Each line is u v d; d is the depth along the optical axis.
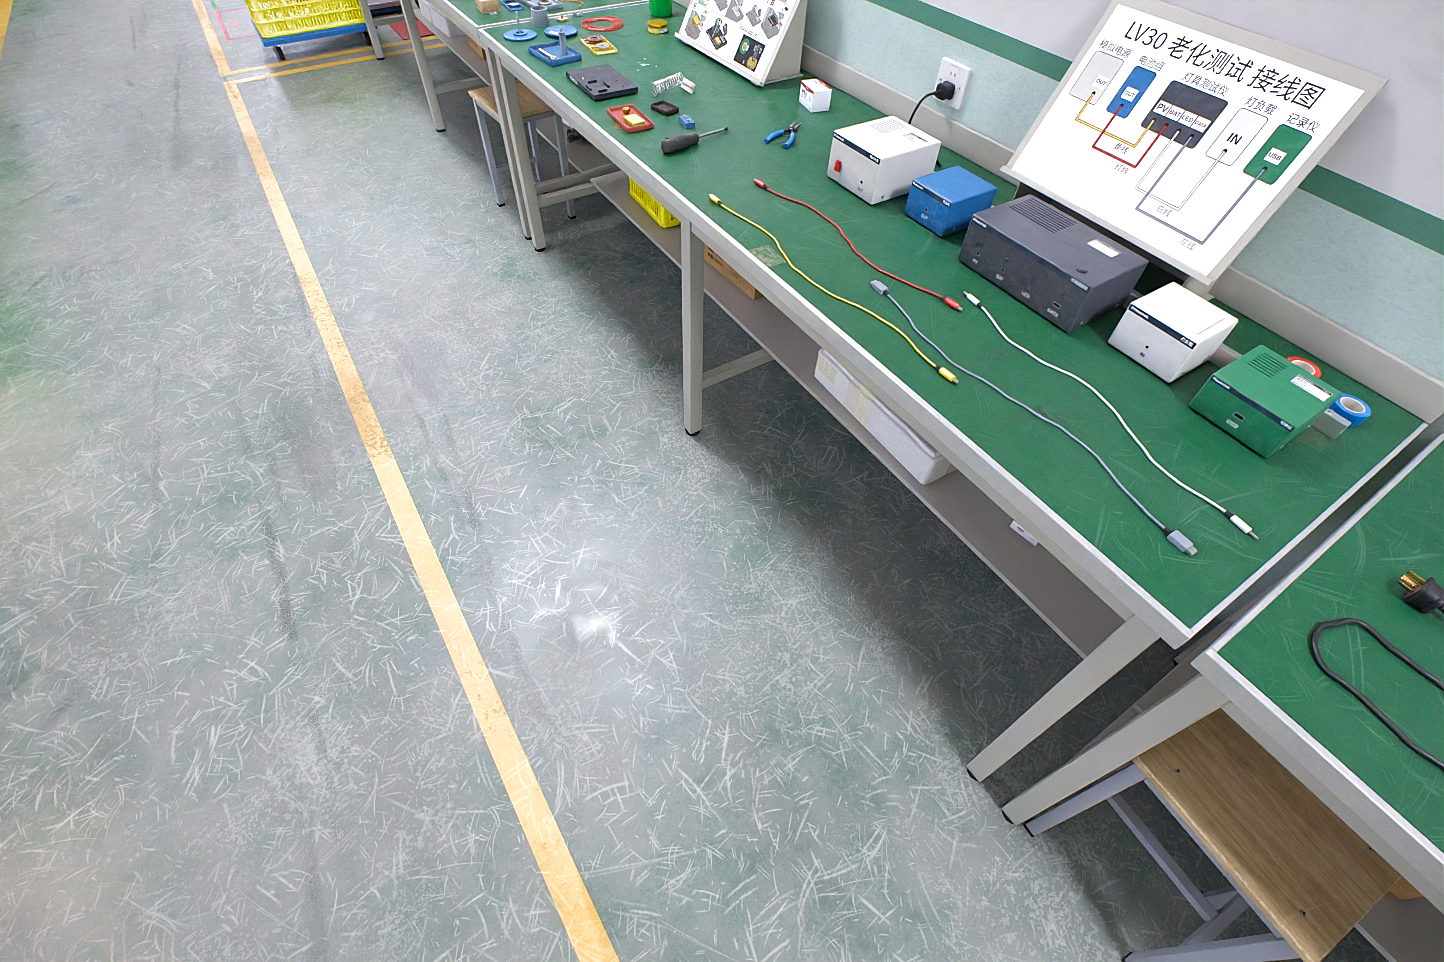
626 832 1.279
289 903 1.181
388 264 2.470
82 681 1.425
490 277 2.434
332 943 1.146
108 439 1.876
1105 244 1.113
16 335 2.157
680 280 2.457
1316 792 0.724
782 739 1.403
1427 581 0.774
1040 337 1.096
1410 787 0.649
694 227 1.418
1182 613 0.771
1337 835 0.893
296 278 2.399
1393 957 0.995
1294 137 0.960
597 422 1.978
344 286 2.375
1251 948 0.889
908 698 1.468
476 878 1.220
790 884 1.231
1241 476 0.913
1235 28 1.001
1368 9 0.878
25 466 1.803
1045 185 1.226
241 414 1.955
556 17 2.068
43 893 1.170
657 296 2.389
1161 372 1.030
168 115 3.269
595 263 2.511
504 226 2.662
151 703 1.401
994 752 1.252
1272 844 0.885
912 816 1.313
